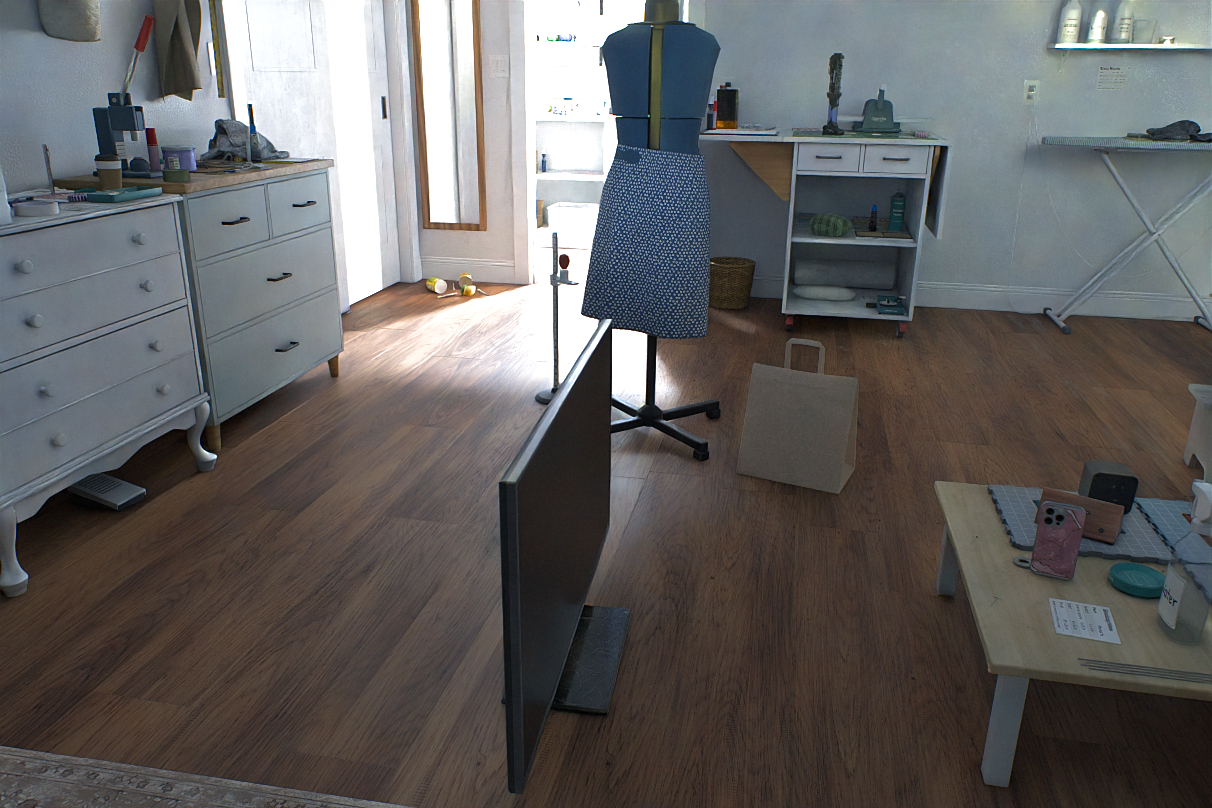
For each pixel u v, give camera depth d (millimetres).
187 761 1636
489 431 3167
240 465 2871
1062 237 4737
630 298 2928
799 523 2536
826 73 4713
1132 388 3684
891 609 2129
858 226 4621
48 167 2422
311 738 1696
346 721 1741
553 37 6218
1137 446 3097
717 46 2710
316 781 1593
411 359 3957
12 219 2116
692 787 1589
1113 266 4732
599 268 2990
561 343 4218
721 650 1970
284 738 1695
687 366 3903
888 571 2293
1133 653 1521
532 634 1485
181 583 2205
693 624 2062
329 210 3512
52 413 2204
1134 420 3335
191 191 2676
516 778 1473
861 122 4483
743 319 4672
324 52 4288
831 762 1650
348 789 1576
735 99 4598
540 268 5856
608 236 2915
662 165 2791
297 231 3301
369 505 2614
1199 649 1533
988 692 1844
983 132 4653
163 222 2540
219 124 3314
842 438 2709
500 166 5221
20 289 2088
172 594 2158
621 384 3665
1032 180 4679
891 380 3750
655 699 1812
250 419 3253
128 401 2460
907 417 3341
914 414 3371
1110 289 4771
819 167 4130
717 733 1720
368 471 2838
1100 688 1859
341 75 4545
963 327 4566
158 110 3187
